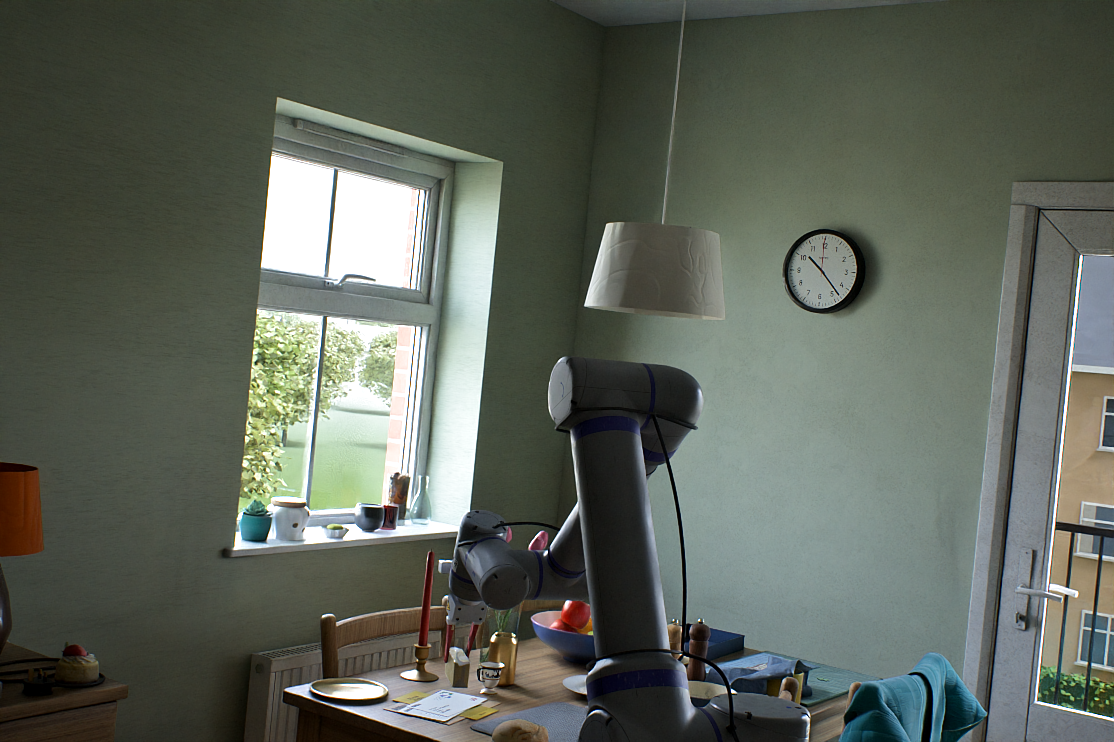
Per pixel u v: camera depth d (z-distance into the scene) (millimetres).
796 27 4037
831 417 3914
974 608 3631
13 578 2818
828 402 3922
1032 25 3628
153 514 3101
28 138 2758
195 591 3223
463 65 3867
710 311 3059
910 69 3823
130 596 3068
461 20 3842
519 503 4280
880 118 3869
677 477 4205
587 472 2151
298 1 3329
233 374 3262
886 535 3801
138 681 3108
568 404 2193
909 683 2962
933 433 3735
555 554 2612
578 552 2570
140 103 2974
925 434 3748
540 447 4348
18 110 2734
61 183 2830
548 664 3326
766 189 4071
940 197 3755
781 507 3993
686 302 3021
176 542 3163
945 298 3733
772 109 4071
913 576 3750
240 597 3343
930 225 3768
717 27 4196
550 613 3516
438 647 3839
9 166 2728
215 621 3283
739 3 4006
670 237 3033
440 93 3795
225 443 3260
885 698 2871
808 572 3934
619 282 3047
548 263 4296
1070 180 3551
